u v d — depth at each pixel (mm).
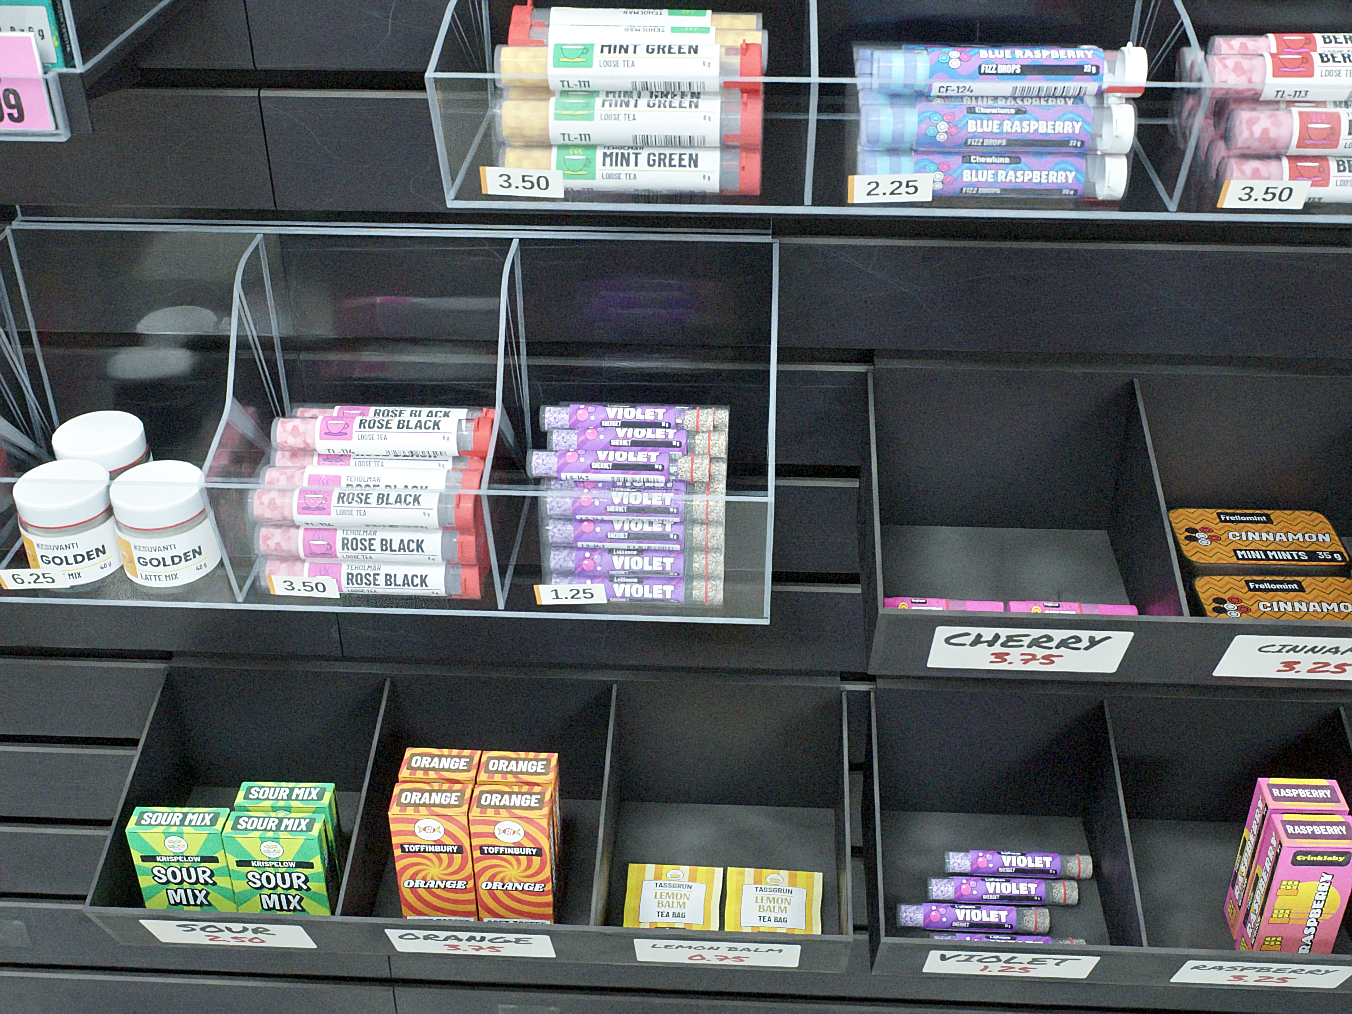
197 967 1177
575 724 1024
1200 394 870
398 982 1199
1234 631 755
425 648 1001
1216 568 856
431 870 920
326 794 939
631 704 1013
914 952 893
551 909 932
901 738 1016
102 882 922
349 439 818
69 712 1046
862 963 1137
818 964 923
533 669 1011
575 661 1000
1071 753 1015
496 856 911
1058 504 914
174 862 928
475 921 892
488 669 1011
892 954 898
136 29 693
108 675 1027
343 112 812
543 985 1192
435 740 1038
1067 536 917
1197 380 866
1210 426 881
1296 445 884
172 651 1021
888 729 1012
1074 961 893
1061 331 858
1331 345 854
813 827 1037
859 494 910
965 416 886
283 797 937
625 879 999
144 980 1189
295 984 1184
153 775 997
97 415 886
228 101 812
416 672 1009
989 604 835
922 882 996
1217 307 845
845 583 976
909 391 879
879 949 892
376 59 796
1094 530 922
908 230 848
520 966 1158
